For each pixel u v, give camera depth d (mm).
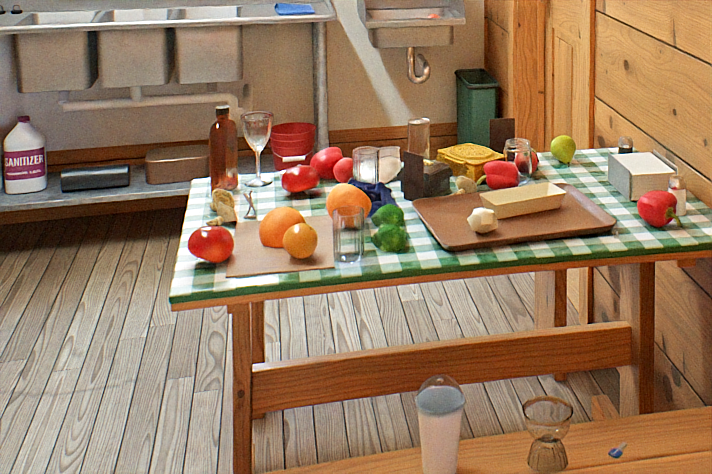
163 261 4057
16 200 4107
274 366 2424
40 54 4021
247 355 2343
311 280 2059
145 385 3158
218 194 2435
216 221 2337
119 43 4077
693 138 2568
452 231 2287
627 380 2657
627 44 3001
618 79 3087
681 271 2681
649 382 2580
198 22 4060
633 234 2284
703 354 2573
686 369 2681
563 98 4082
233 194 2556
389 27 4348
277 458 2780
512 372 2552
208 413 2998
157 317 3591
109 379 3200
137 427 2943
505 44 4506
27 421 2997
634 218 2380
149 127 4559
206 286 2035
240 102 4630
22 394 3138
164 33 4117
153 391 3124
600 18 3230
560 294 3104
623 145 2722
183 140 4599
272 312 3604
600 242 2237
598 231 2280
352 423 2930
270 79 4645
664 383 2834
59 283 3888
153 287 3827
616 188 2577
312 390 2443
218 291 2020
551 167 2749
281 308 3632
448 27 4460
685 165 2624
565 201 2477
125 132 4540
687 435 2060
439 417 1883
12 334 3509
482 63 4857
